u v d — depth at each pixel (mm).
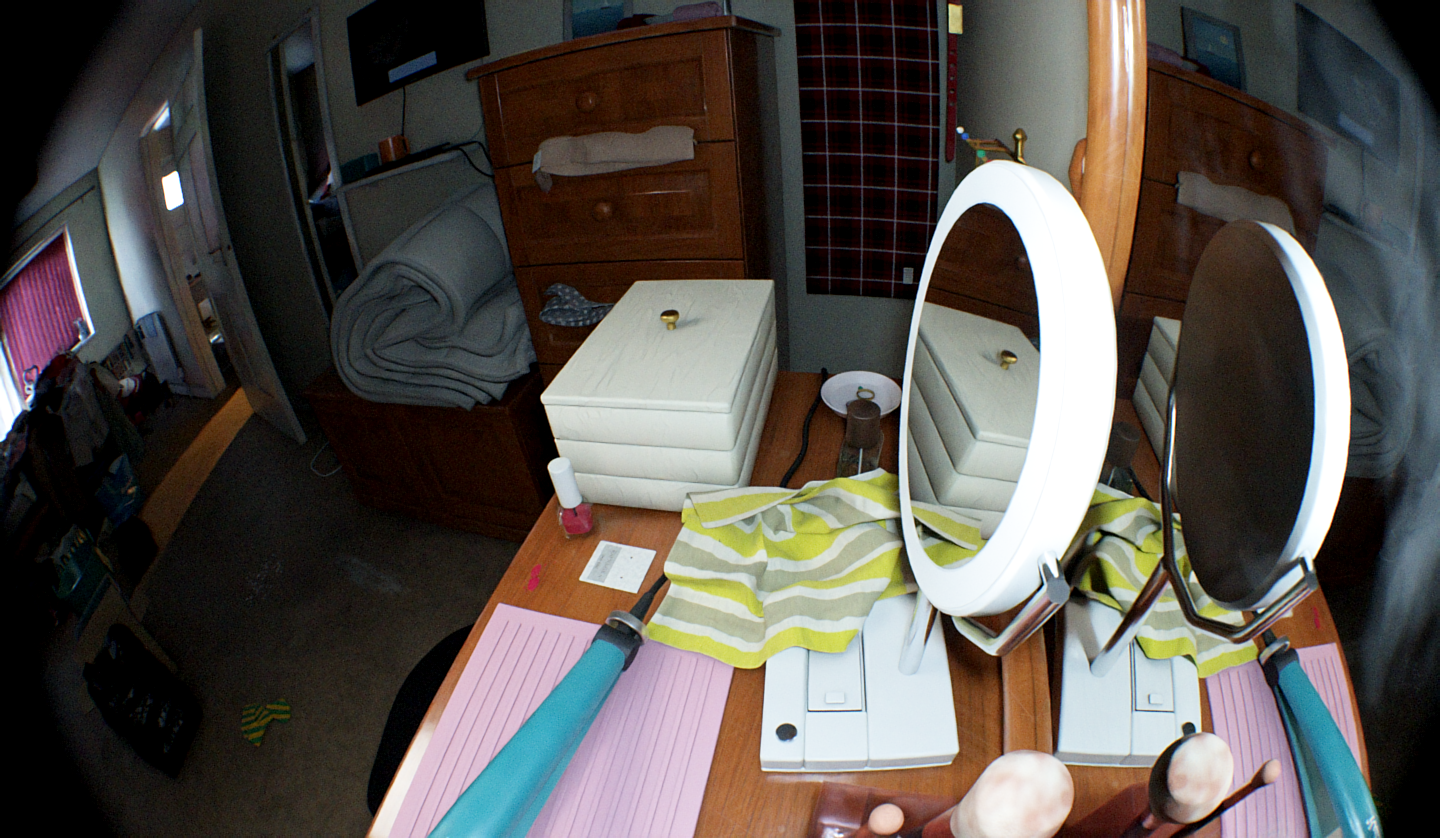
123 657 613
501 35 1126
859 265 1280
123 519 1460
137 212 1783
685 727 334
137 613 885
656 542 475
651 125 819
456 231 1083
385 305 1135
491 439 1295
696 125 807
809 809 284
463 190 1219
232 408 2412
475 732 326
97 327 2122
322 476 1814
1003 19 555
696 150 832
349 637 1220
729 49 736
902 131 1070
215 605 1244
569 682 321
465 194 1192
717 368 462
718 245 925
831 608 371
